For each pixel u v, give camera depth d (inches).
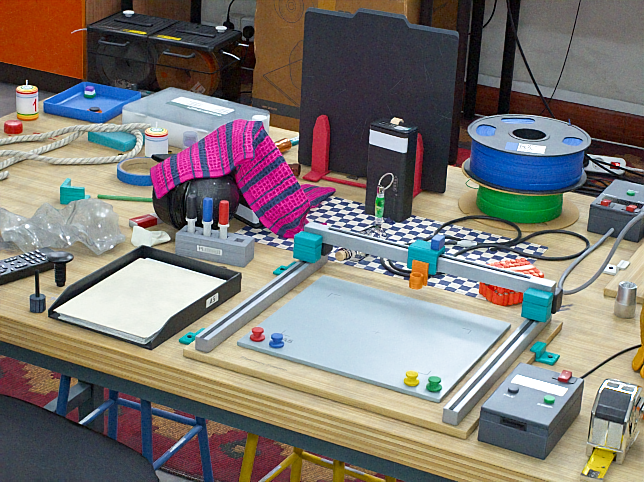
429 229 96.68
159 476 123.61
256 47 196.78
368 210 98.30
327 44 101.66
